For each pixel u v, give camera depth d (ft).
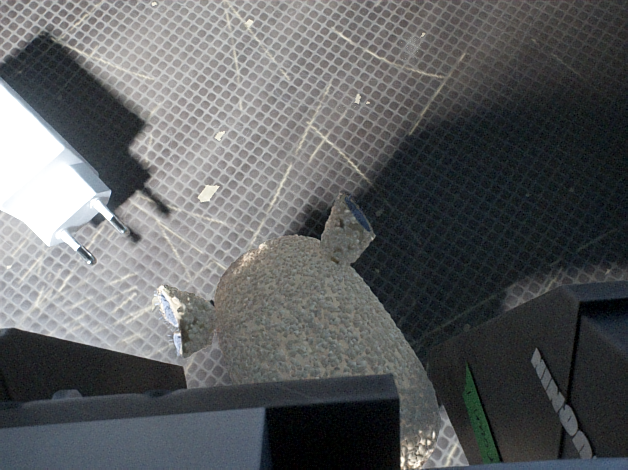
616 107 0.739
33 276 0.701
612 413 0.199
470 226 0.700
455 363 0.418
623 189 0.707
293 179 0.726
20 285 0.698
